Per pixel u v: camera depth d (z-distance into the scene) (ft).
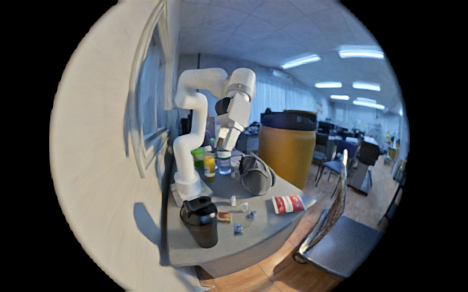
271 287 0.808
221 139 0.974
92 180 0.237
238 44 5.669
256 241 0.867
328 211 2.146
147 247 0.492
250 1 1.718
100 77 0.256
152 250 0.534
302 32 3.000
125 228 0.371
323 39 2.699
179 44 4.863
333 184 4.548
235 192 1.782
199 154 2.320
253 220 1.175
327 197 3.741
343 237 0.975
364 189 2.592
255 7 2.081
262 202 1.503
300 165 4.183
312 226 2.542
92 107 0.257
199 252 0.724
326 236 1.358
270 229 1.005
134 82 0.710
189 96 1.248
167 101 3.120
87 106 0.209
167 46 1.815
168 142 3.242
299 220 1.375
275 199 1.455
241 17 2.930
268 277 1.182
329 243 1.099
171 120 4.330
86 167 0.207
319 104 14.765
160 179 1.741
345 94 10.092
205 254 0.709
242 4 1.971
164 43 1.651
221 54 7.169
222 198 1.633
